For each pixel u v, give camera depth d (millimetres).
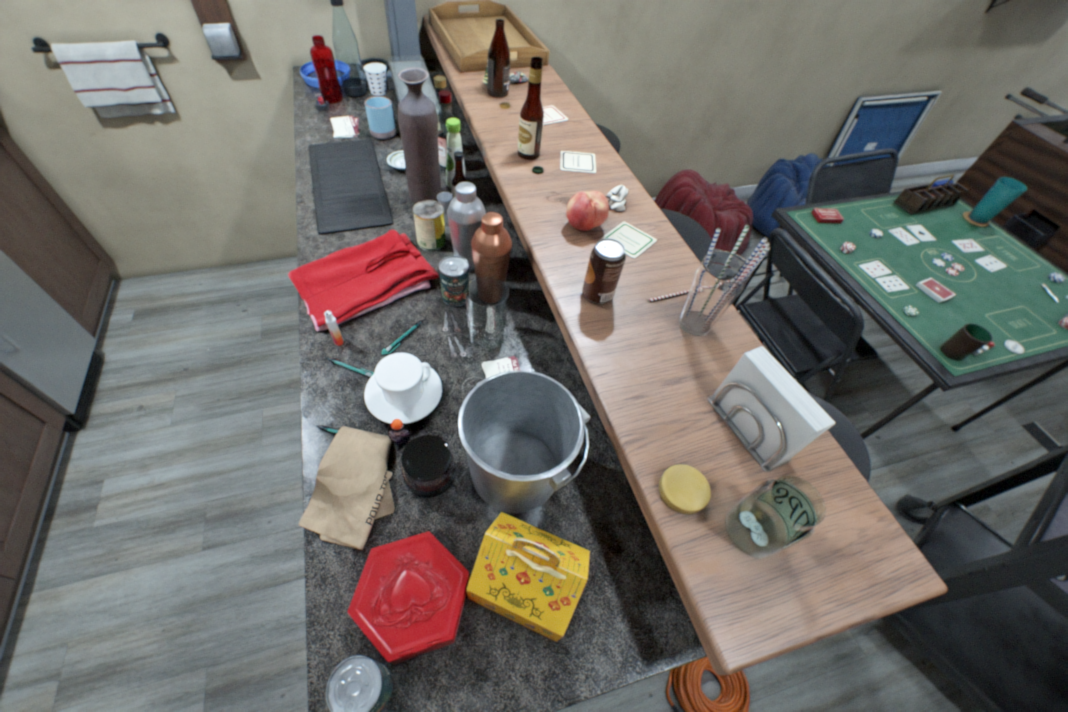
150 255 2278
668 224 1095
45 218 1858
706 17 2116
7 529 1436
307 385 956
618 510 837
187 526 1650
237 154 2025
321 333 1039
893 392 2191
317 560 758
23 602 1483
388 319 1075
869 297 1521
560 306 916
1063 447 1340
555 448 869
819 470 735
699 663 1419
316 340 1026
